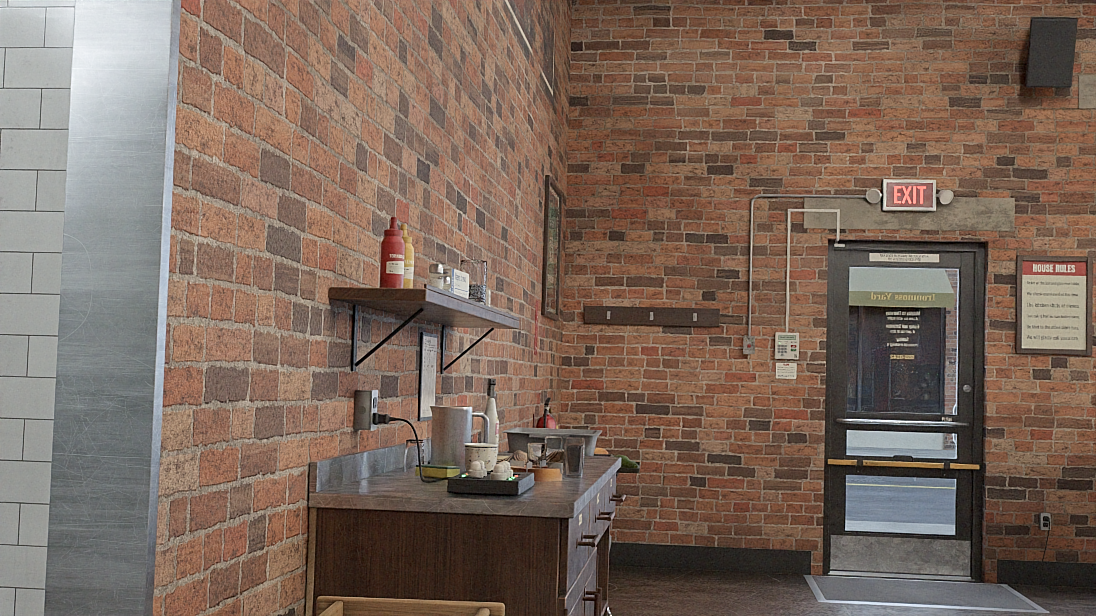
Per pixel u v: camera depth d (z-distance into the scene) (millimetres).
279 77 2677
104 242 2096
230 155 2409
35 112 2427
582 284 8427
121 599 2057
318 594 2927
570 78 8517
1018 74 8185
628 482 8315
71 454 2081
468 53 4822
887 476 8257
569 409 8388
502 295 5795
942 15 8262
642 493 8301
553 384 7950
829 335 8322
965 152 8194
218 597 2399
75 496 2076
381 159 3546
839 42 8327
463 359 4863
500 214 5684
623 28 8496
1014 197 8142
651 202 8406
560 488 3235
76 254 2100
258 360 2588
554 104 7660
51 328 2398
